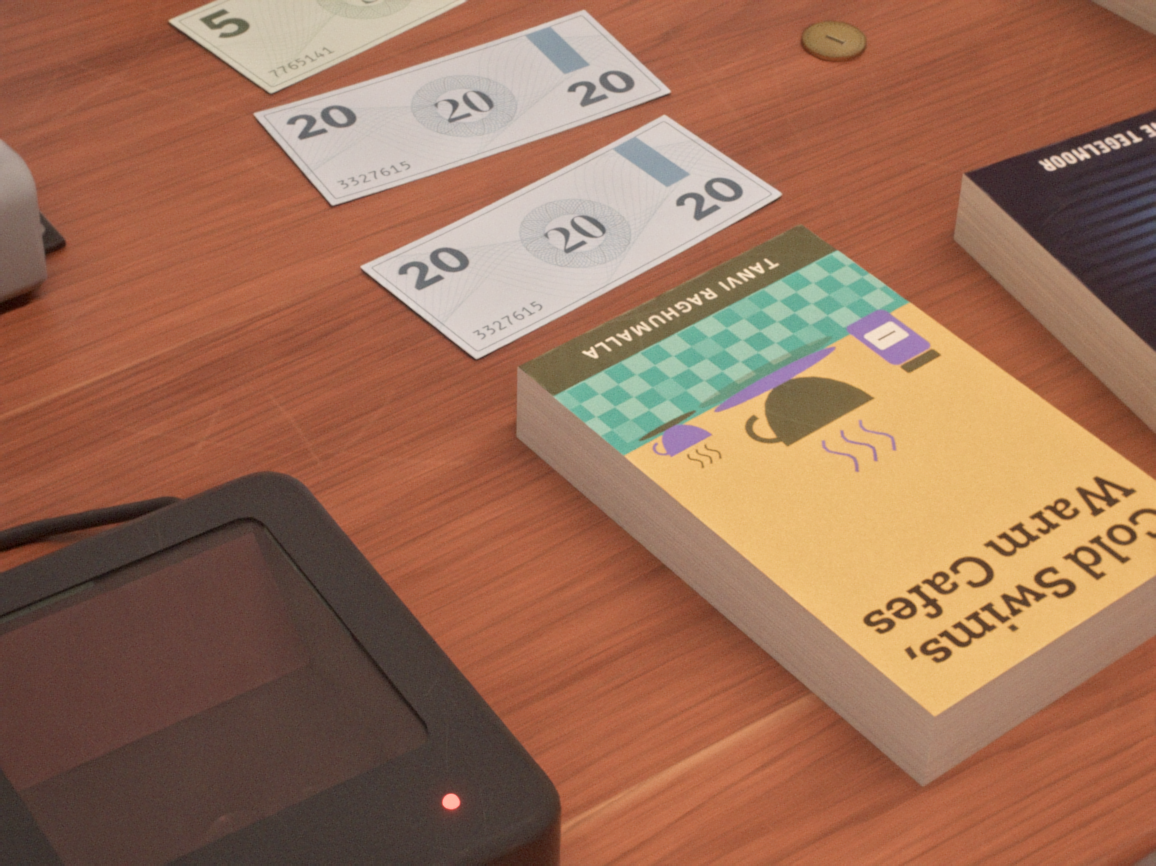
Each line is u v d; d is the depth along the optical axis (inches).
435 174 41.98
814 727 33.95
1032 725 34.07
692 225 41.20
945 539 34.67
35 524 35.80
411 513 36.53
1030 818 32.98
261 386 38.31
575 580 35.70
